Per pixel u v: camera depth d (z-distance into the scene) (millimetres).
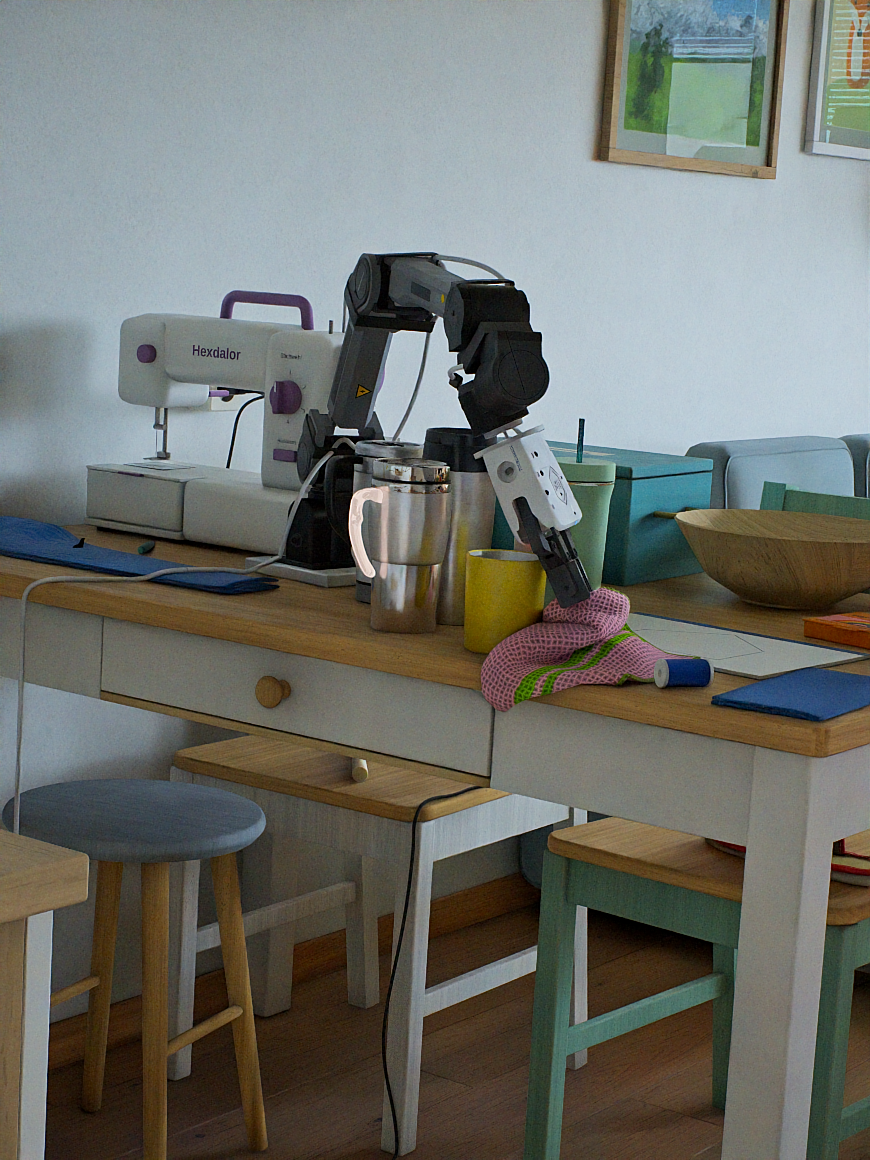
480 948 3848
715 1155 3027
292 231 3386
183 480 2954
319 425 2707
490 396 2229
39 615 2685
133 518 3004
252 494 2881
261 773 3027
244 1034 2911
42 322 3014
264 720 2490
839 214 4746
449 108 3648
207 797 2905
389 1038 2952
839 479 4282
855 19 4665
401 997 2935
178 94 3158
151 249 3157
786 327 4630
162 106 3137
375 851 2948
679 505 2916
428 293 2394
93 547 2823
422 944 2933
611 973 3758
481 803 3007
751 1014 2141
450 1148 2998
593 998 3628
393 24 3508
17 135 2936
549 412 3990
